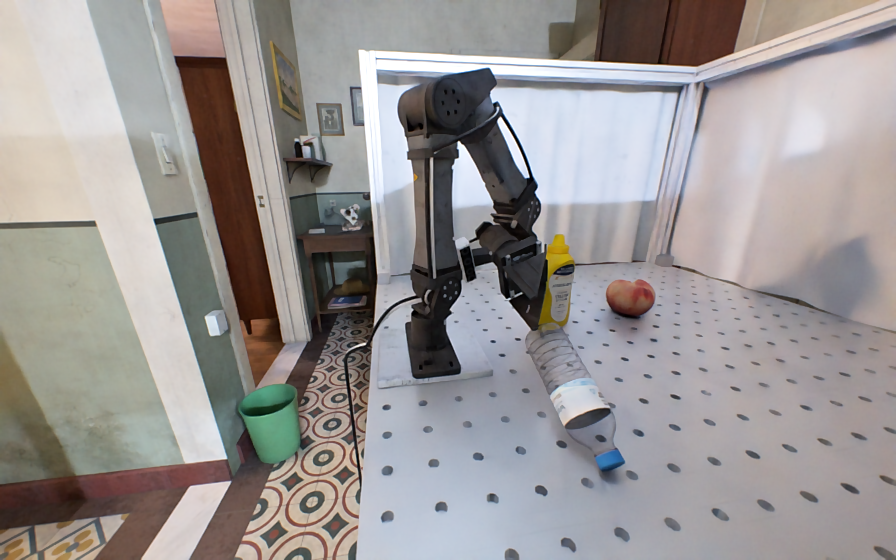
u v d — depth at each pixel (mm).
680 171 1038
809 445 368
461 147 965
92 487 1185
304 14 2423
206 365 1144
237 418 1331
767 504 305
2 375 1022
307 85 2574
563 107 977
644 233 1158
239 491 1219
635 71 921
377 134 856
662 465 345
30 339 997
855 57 672
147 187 918
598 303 790
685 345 589
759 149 849
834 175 719
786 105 784
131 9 897
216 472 1237
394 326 679
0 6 744
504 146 519
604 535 278
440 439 382
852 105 683
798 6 808
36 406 1070
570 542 277
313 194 2754
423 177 460
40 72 792
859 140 671
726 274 953
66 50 785
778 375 497
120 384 1084
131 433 1150
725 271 954
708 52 1262
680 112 999
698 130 1008
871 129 649
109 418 1120
